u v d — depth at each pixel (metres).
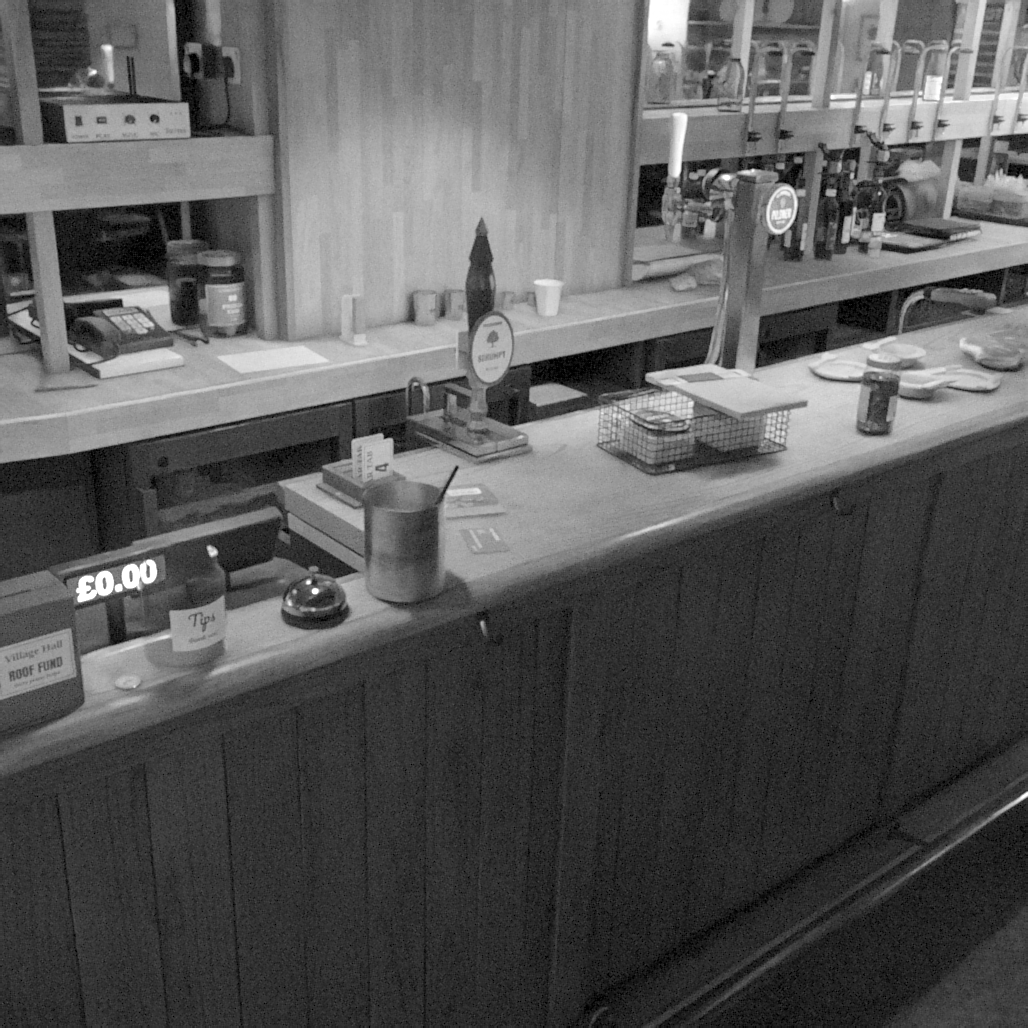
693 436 2.072
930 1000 2.472
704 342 3.993
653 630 2.040
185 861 1.564
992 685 2.964
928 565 2.545
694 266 4.156
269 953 1.709
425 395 2.197
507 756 1.902
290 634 1.475
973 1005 2.464
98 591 1.469
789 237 4.536
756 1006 2.443
